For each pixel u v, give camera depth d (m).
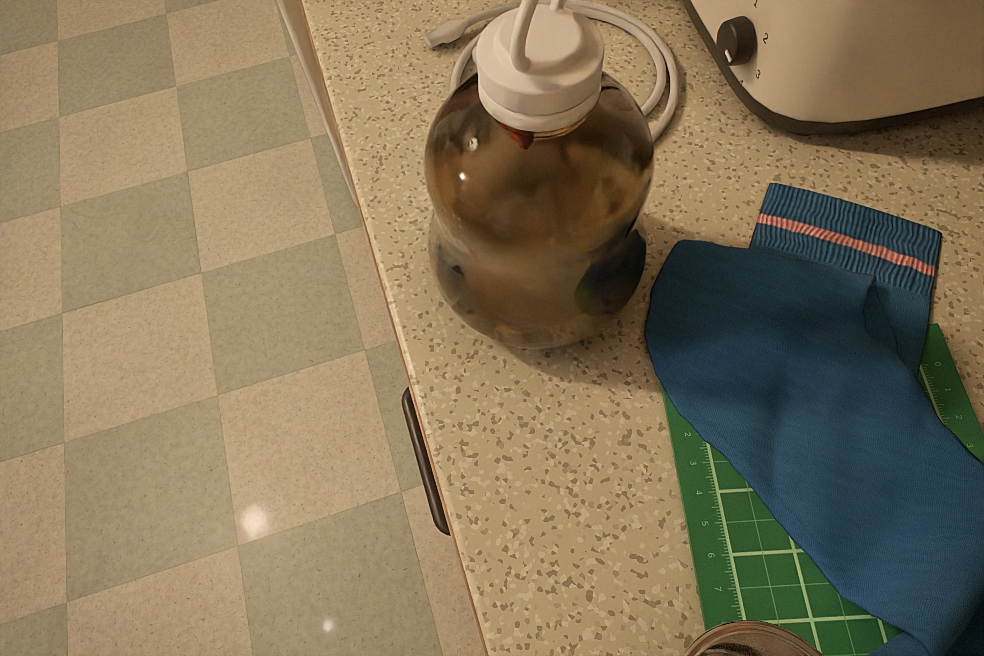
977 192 0.339
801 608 0.253
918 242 0.325
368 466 1.226
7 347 1.385
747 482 0.276
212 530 1.188
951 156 0.351
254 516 1.195
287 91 1.684
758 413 0.285
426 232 0.347
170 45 1.789
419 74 0.400
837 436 0.280
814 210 0.337
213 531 1.187
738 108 0.374
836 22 0.296
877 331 0.297
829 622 0.251
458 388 0.305
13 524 1.213
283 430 1.267
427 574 1.134
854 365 0.279
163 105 1.686
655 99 0.374
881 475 0.272
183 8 1.856
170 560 1.168
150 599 1.140
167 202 1.540
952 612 0.223
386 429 1.257
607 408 0.297
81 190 1.571
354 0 0.435
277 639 1.100
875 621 0.250
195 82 1.717
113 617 1.129
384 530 1.171
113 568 1.167
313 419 1.274
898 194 0.341
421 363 0.312
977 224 0.331
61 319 1.409
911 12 0.287
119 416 1.299
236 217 1.509
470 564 0.270
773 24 0.321
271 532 1.180
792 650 0.201
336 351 1.338
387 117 0.385
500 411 0.299
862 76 0.317
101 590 1.151
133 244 1.489
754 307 0.304
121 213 1.532
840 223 0.332
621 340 0.312
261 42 1.774
